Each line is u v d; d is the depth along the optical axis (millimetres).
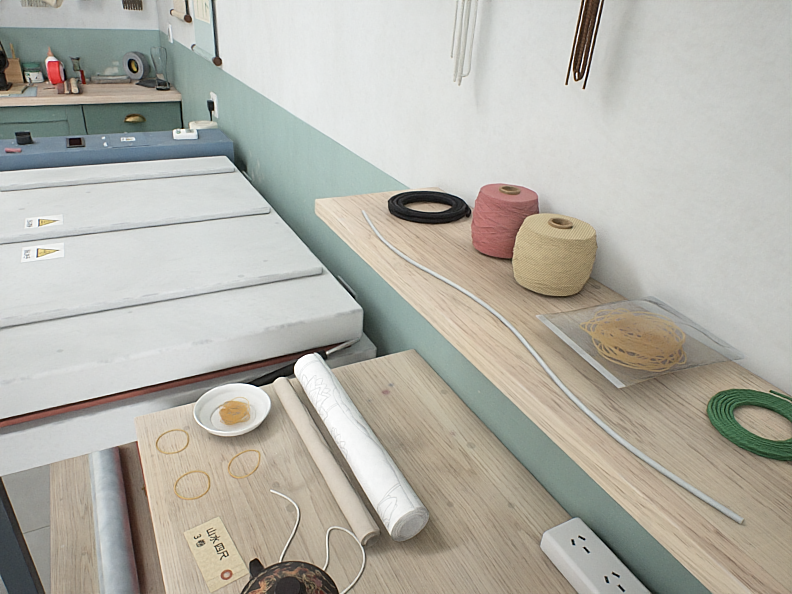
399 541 671
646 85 521
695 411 427
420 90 866
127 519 1355
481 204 630
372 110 1019
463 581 630
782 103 422
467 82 759
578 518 680
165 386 920
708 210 489
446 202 796
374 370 964
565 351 488
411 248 659
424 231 707
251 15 1569
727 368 481
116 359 840
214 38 2006
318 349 1034
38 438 837
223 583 609
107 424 880
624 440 388
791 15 406
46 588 1429
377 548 660
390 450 801
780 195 435
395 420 857
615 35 541
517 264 578
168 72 3097
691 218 505
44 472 1755
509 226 620
